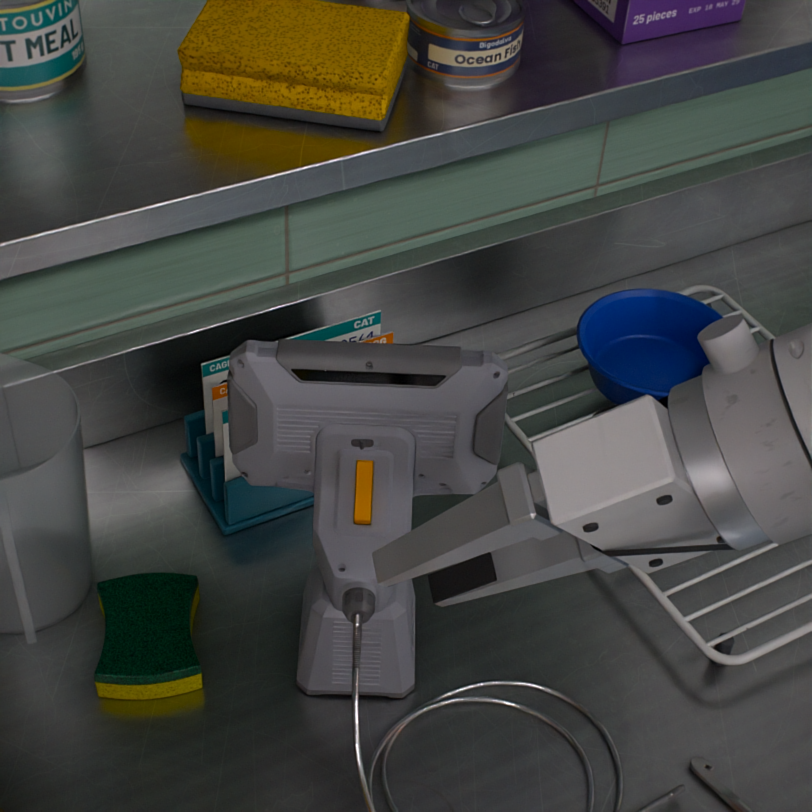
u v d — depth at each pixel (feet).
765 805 2.953
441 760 2.994
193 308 3.582
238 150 2.330
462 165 3.709
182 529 3.431
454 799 2.928
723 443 1.650
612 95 2.541
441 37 2.455
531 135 2.509
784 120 4.237
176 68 2.511
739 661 3.102
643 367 3.785
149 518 3.452
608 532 1.756
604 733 3.047
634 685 3.160
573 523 1.701
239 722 3.039
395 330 3.891
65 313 3.392
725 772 3.007
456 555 1.823
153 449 3.625
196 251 3.463
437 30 2.452
